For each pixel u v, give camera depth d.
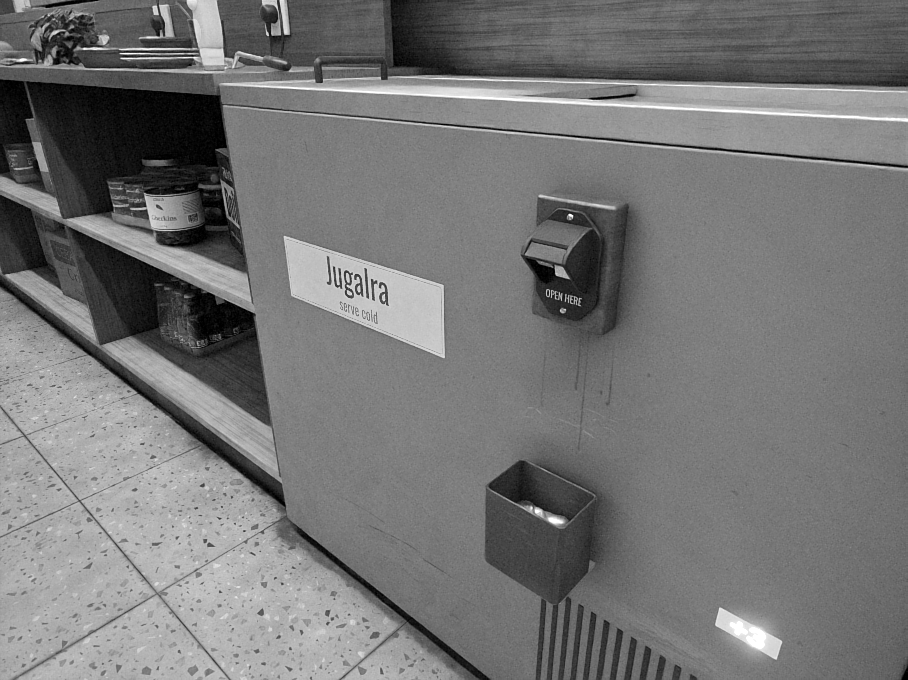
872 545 0.502
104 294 1.837
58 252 2.151
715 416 0.559
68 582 1.187
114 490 1.437
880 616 0.516
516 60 1.196
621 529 0.679
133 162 1.793
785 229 0.470
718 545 0.601
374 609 1.125
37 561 1.236
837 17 0.841
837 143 0.429
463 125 0.648
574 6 1.084
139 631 1.085
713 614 0.632
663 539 0.645
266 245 0.996
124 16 1.833
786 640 0.584
